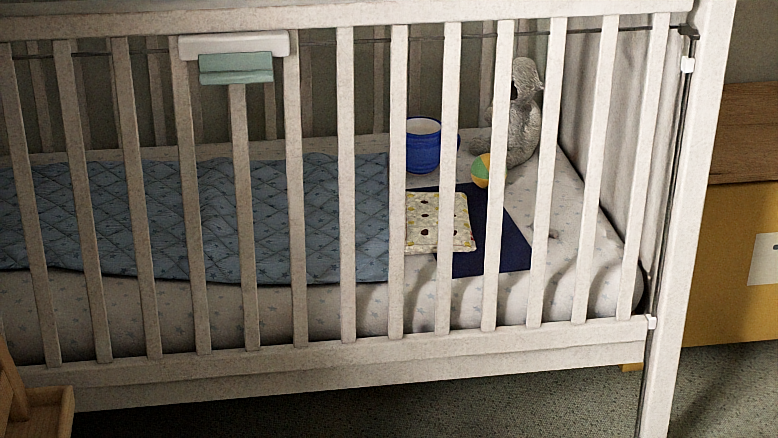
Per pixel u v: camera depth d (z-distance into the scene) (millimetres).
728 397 2271
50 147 2359
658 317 1907
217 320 1823
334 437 2155
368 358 1849
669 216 1817
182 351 1838
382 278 1881
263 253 1933
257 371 1828
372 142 2361
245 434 2161
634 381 2315
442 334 1858
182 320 1817
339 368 1897
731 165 2167
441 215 1748
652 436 2018
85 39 2312
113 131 2418
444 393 2275
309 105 2403
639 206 1796
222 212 2038
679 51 1777
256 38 1545
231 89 1596
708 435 2169
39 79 2285
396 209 1731
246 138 1636
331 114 2477
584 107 2262
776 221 2216
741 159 2191
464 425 2189
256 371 1827
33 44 2249
